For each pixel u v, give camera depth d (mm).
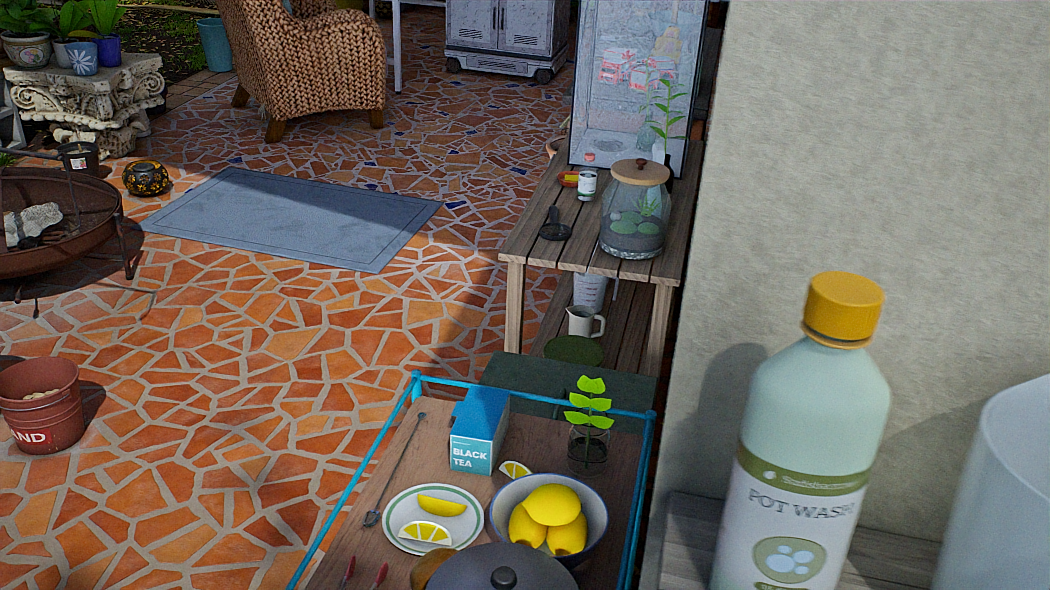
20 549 2281
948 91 426
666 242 2282
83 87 4177
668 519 552
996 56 414
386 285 3534
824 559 452
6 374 2589
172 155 4590
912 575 522
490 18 5858
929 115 433
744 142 459
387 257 3728
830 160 454
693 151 2868
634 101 3015
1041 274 458
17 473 2518
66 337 3115
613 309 2984
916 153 443
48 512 2394
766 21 429
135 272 3530
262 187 4286
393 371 3027
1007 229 451
